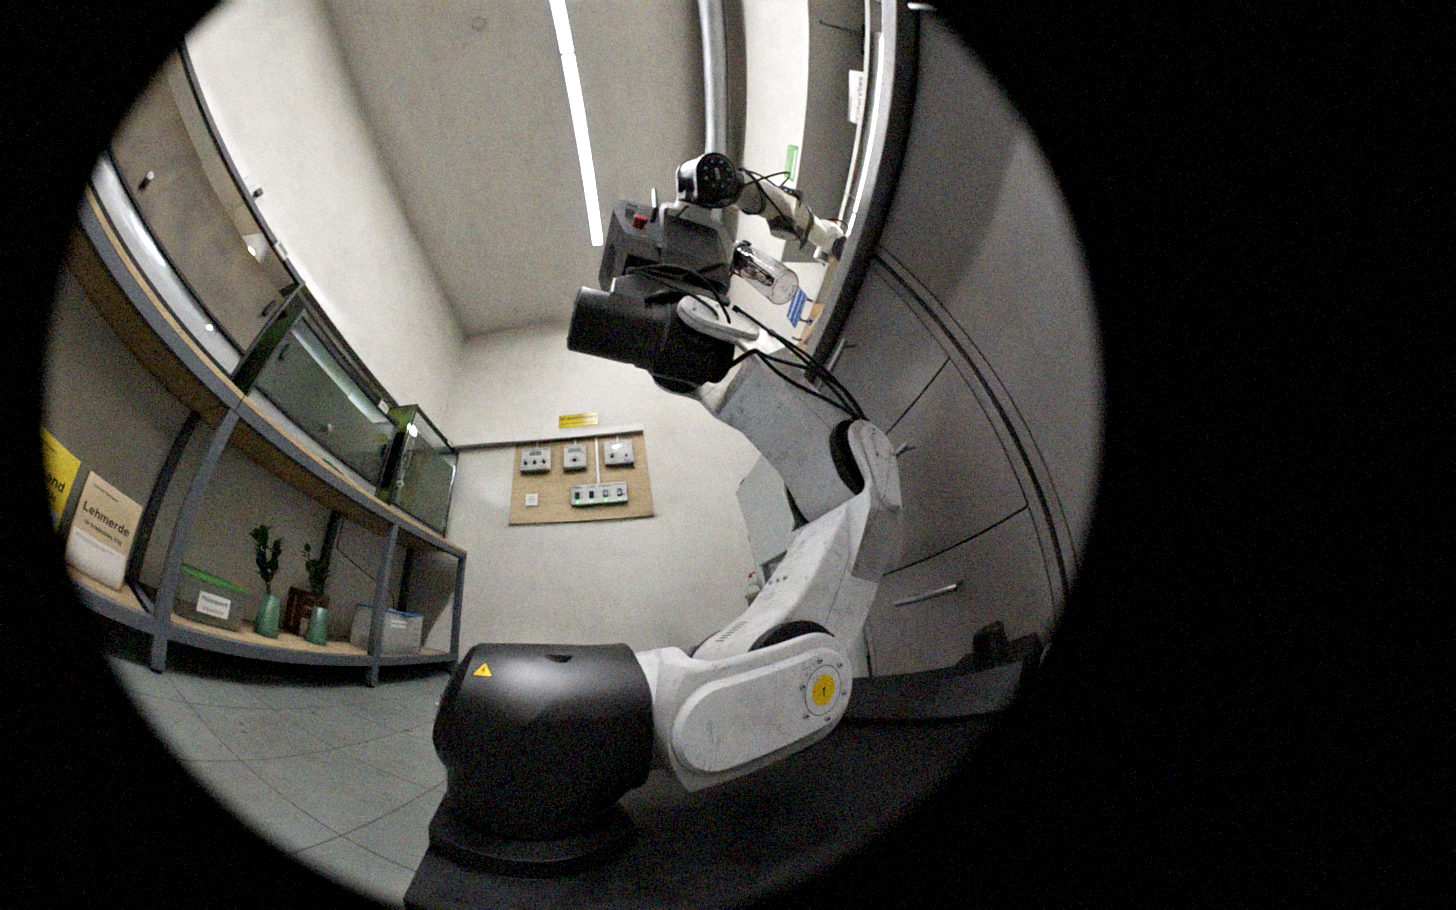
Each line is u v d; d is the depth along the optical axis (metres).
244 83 0.545
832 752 0.152
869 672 0.581
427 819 0.205
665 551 1.788
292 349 0.955
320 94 1.052
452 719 0.165
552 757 0.149
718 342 0.483
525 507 2.089
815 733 0.143
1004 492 0.181
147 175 0.213
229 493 0.805
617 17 1.141
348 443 1.247
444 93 1.517
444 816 0.113
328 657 0.714
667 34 1.210
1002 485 0.186
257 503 0.934
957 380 0.278
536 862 0.074
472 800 0.123
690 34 1.186
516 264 2.707
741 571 1.617
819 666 0.177
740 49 1.118
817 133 0.755
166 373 0.517
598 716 0.174
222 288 0.578
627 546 1.848
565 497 2.091
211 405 0.651
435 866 0.059
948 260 0.253
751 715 0.156
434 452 1.978
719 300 0.464
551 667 0.214
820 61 0.528
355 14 0.864
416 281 2.402
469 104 1.609
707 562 1.696
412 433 2.092
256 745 0.197
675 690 0.180
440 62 1.328
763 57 0.979
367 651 0.931
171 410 0.588
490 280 2.827
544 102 1.642
